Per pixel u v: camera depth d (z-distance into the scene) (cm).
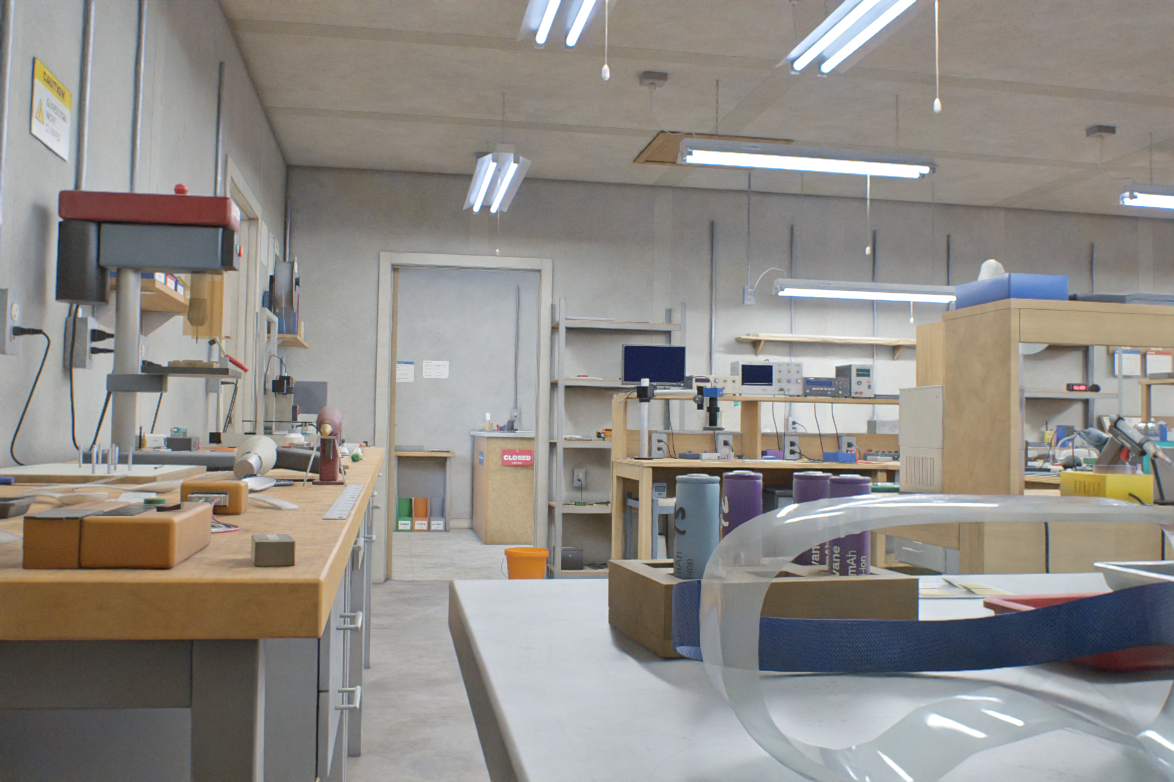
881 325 742.1
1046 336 193.4
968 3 401.3
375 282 683.9
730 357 722.5
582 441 663.0
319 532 91.1
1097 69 469.0
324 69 492.2
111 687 65.1
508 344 1071.0
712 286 720.4
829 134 585.6
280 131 598.4
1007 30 427.1
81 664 64.8
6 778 144.7
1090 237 772.9
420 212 690.3
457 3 412.8
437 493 1053.9
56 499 114.0
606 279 709.8
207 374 212.7
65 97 225.1
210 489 105.6
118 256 214.3
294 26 438.4
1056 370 764.3
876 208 744.5
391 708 376.4
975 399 203.6
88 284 213.1
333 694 163.2
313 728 152.0
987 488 198.5
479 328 1066.6
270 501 115.6
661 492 494.2
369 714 367.8
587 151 632.7
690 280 719.6
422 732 347.5
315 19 430.7
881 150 615.8
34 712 145.6
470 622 50.5
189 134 363.1
